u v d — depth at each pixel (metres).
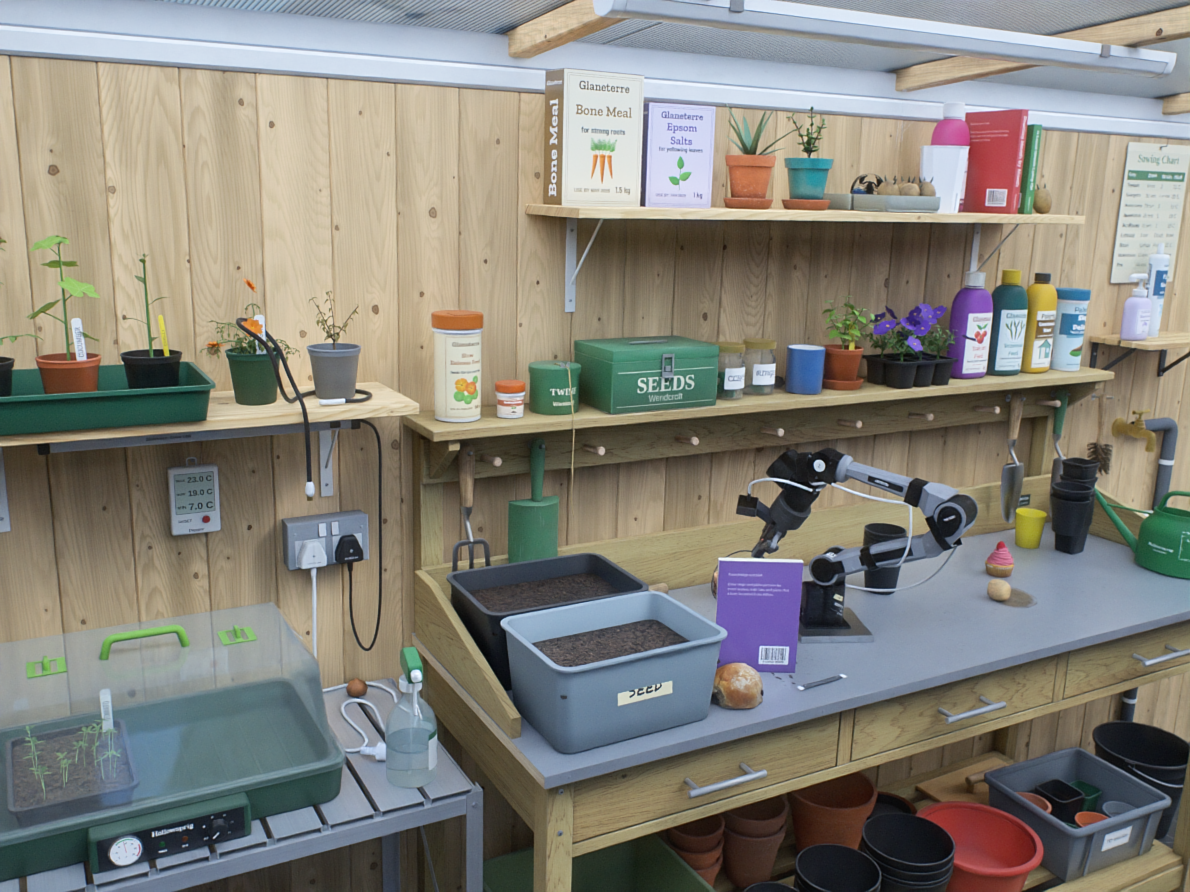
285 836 1.660
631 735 1.760
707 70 2.295
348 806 1.741
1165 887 2.687
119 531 1.899
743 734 1.826
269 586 2.050
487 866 2.264
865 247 2.569
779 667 2.023
